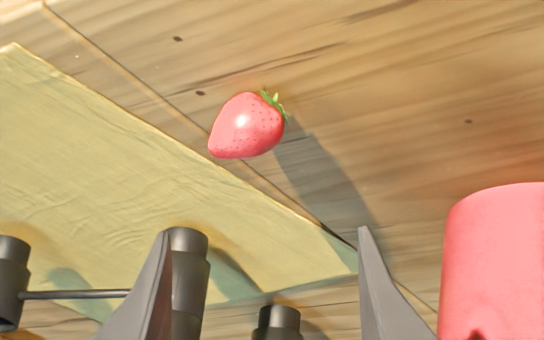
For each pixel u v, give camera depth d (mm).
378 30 334
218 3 334
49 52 375
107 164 444
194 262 467
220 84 376
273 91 375
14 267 499
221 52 358
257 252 502
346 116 382
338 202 444
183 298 458
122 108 402
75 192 474
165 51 363
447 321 401
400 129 385
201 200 461
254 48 353
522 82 347
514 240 392
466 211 416
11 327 504
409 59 345
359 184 427
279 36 345
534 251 387
